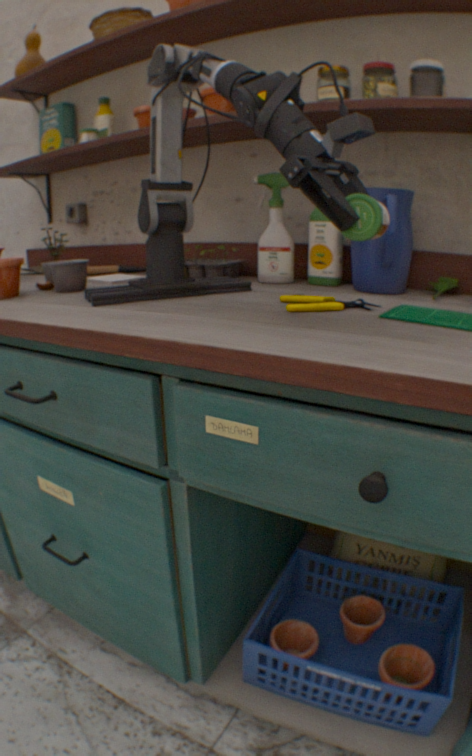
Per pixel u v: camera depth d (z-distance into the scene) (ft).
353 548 3.206
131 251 4.237
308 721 2.231
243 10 2.620
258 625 2.555
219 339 1.635
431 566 2.994
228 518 2.439
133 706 2.671
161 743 2.384
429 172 2.796
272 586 3.437
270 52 3.042
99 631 2.849
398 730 2.075
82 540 2.498
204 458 1.779
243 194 3.570
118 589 2.479
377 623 2.654
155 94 2.256
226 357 1.545
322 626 2.982
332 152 1.563
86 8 3.695
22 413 2.405
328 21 2.737
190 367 1.647
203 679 2.510
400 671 2.436
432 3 2.189
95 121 3.738
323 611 3.122
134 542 2.219
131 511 2.142
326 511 1.560
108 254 4.399
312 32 2.828
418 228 2.966
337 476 1.495
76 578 2.722
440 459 1.290
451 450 1.264
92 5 3.649
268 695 2.442
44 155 3.652
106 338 1.819
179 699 2.755
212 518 2.259
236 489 1.744
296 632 2.731
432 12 2.325
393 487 1.399
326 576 3.160
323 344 1.556
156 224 2.481
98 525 2.346
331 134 1.504
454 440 1.253
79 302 2.567
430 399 1.228
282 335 1.686
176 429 1.809
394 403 1.378
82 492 2.321
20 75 3.618
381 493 1.329
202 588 2.283
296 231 3.447
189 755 2.301
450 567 3.471
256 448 1.633
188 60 1.907
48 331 2.010
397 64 2.630
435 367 1.294
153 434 1.887
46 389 2.203
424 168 2.804
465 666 2.462
